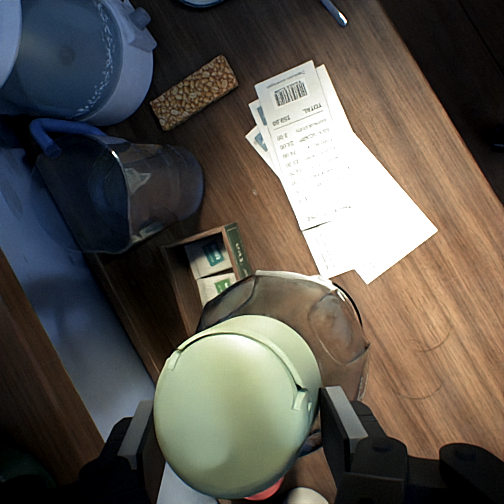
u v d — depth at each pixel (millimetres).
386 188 606
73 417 291
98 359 644
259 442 139
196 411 143
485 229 577
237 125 658
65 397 293
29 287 608
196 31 660
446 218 589
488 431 604
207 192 683
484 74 1318
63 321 626
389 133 598
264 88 636
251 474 138
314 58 615
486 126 1332
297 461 690
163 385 149
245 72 645
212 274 690
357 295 634
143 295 730
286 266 660
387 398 638
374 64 593
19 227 643
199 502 669
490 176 1344
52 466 292
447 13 1328
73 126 609
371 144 606
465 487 110
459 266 591
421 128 586
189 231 699
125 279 713
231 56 649
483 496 104
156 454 151
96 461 123
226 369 144
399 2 1363
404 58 582
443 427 620
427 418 625
